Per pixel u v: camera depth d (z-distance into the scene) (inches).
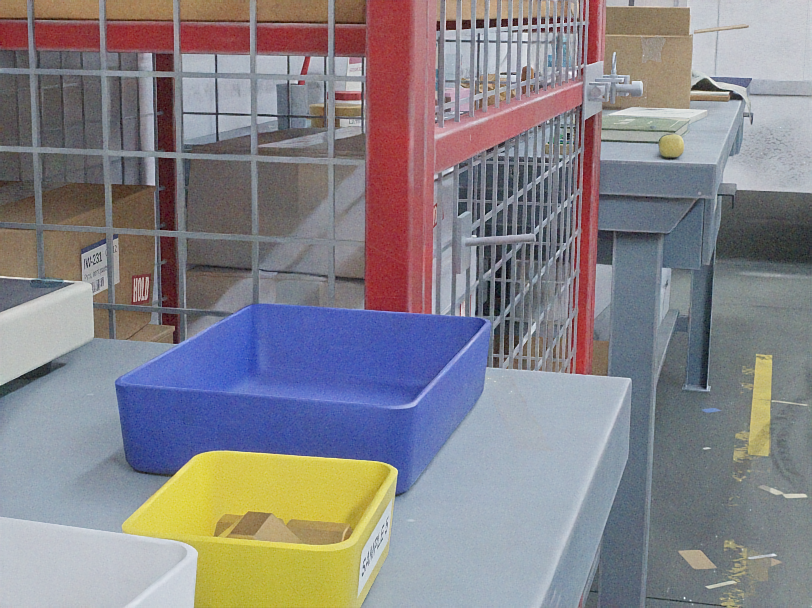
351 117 71.44
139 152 35.01
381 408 21.79
